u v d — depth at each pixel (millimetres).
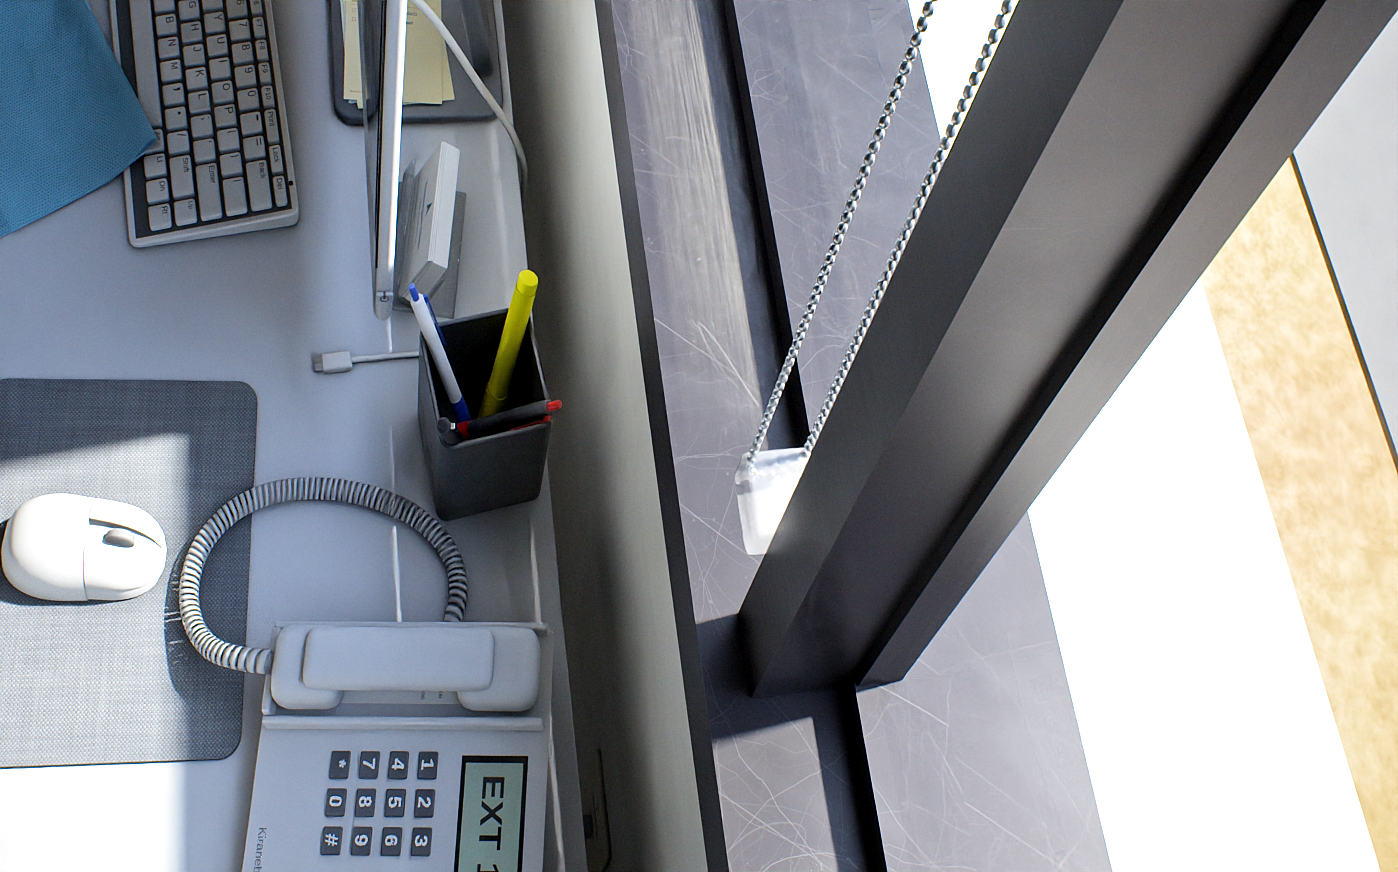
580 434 1157
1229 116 401
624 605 998
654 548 889
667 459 787
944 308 471
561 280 1222
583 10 1057
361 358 1066
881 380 530
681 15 896
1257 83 388
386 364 1073
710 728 717
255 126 1113
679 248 827
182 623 966
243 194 1089
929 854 694
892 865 688
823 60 957
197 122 1109
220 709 948
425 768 914
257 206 1086
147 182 1083
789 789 713
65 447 999
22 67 1111
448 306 1102
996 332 477
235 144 1105
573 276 1157
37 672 936
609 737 1082
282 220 1094
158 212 1075
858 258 899
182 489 1003
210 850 915
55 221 1069
